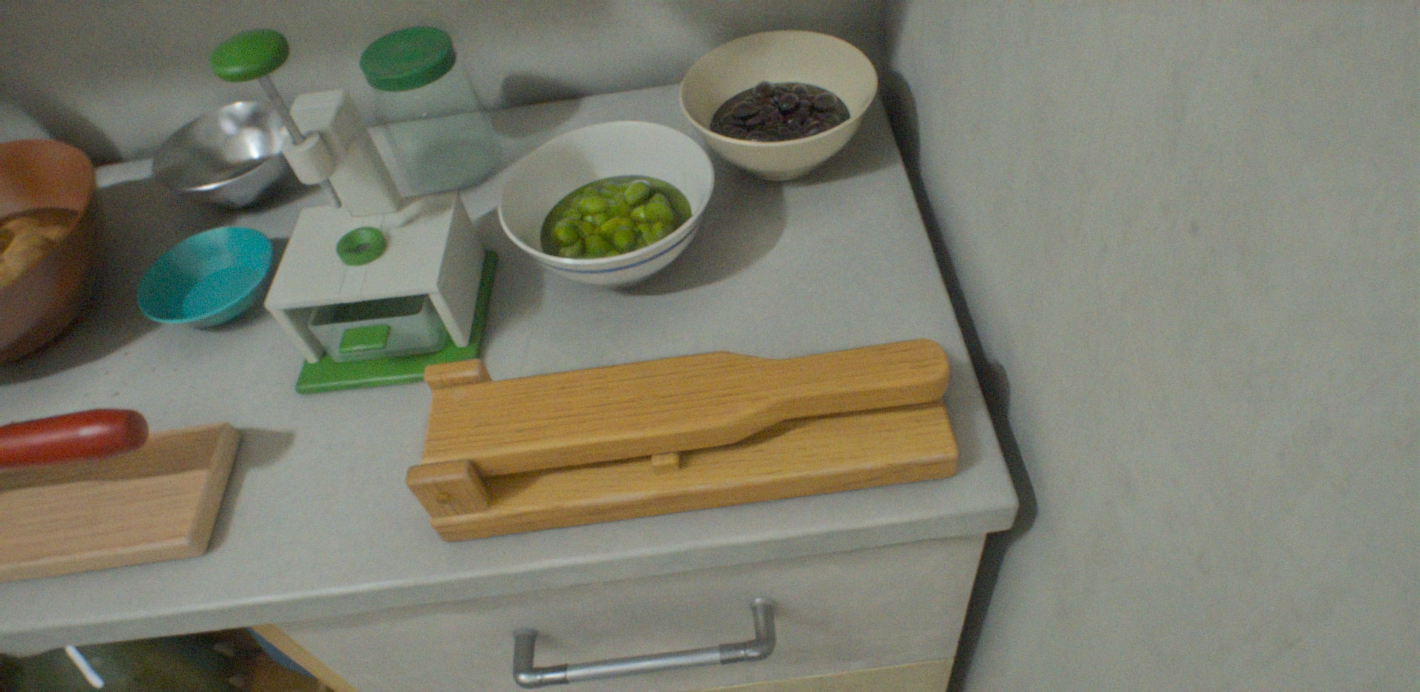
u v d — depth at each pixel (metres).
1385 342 0.201
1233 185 0.256
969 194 0.543
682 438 0.454
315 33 0.705
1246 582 0.277
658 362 0.478
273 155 0.729
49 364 0.610
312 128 0.494
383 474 0.520
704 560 0.481
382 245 0.546
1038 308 0.443
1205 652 0.311
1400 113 0.187
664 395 0.463
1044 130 0.402
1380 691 0.217
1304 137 0.221
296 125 0.480
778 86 0.674
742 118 0.650
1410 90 0.183
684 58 0.751
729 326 0.568
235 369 0.588
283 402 0.565
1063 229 0.395
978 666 0.700
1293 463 0.244
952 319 0.552
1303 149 0.222
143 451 0.527
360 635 0.560
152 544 0.483
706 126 0.655
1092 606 0.421
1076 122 0.364
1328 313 0.221
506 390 0.476
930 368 0.456
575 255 0.580
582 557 0.472
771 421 0.464
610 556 0.471
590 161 0.627
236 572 0.487
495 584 0.481
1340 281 0.215
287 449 0.540
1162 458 0.326
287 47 0.447
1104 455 0.381
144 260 0.673
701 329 0.568
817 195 0.641
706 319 0.574
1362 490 0.216
